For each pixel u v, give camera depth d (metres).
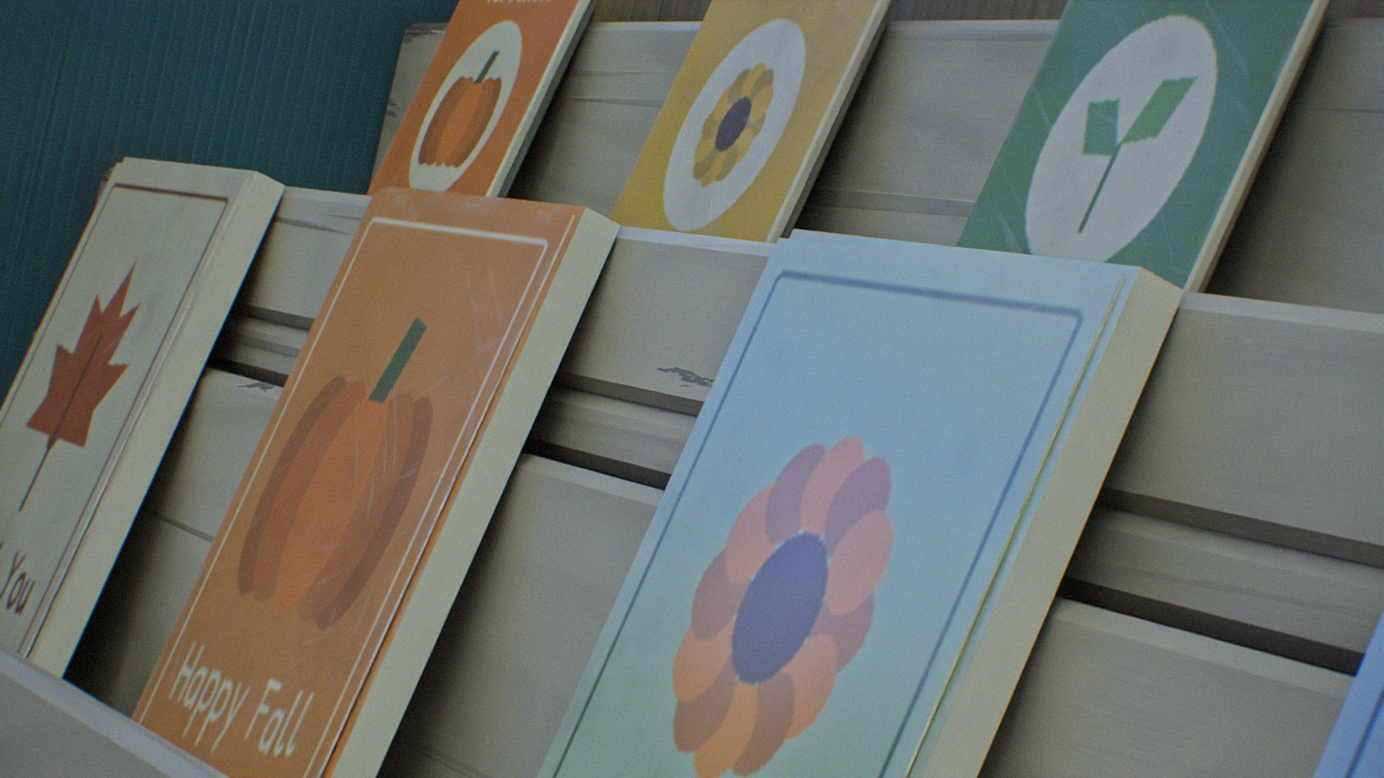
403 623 0.680
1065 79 0.688
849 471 0.557
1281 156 0.638
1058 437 0.512
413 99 0.986
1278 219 0.634
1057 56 0.695
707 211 0.796
